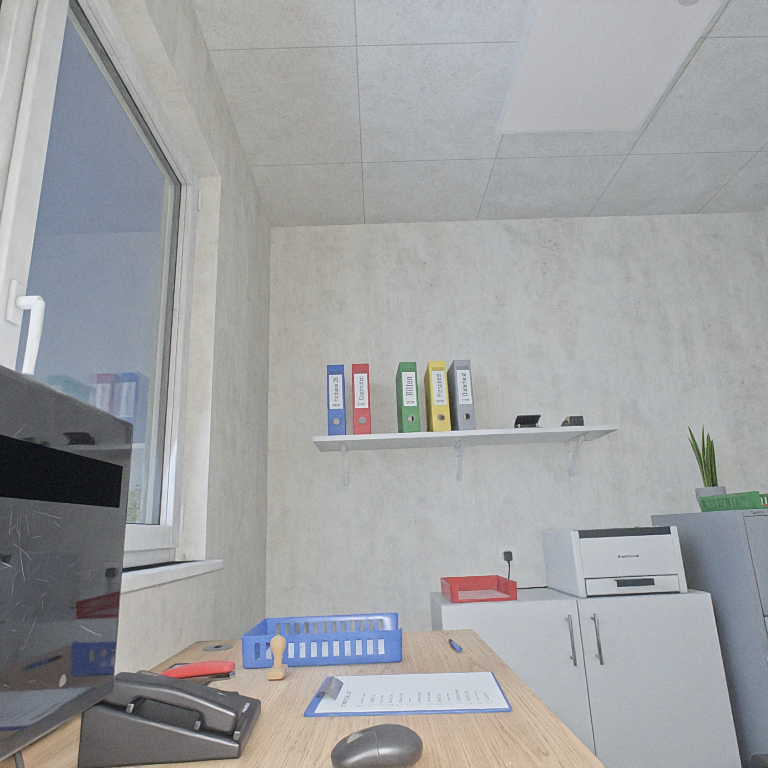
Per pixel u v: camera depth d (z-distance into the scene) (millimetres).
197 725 681
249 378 2243
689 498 2518
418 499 2510
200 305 1787
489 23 1760
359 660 1142
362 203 2701
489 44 1837
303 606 2386
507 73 1959
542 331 2730
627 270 2822
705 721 1873
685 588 1999
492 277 2807
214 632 1642
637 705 1885
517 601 1992
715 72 1988
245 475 2111
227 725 689
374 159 2385
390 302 2767
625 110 2102
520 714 794
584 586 2000
